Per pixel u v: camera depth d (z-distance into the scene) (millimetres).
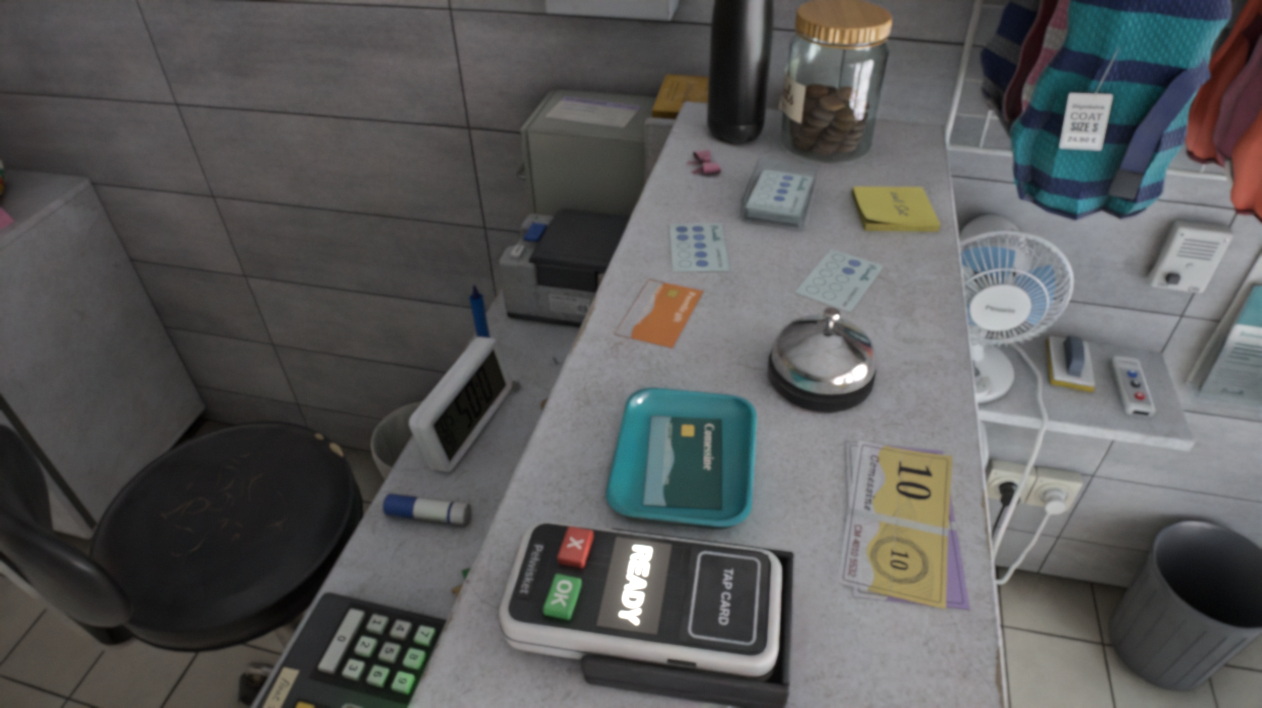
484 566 519
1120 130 809
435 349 1733
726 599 448
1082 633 1626
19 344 1539
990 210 1216
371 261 1606
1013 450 1521
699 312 714
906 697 447
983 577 504
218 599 946
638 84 1223
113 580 798
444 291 1612
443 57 1271
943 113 1137
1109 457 1474
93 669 1604
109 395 1780
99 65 1445
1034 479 1516
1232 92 841
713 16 875
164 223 1682
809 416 615
